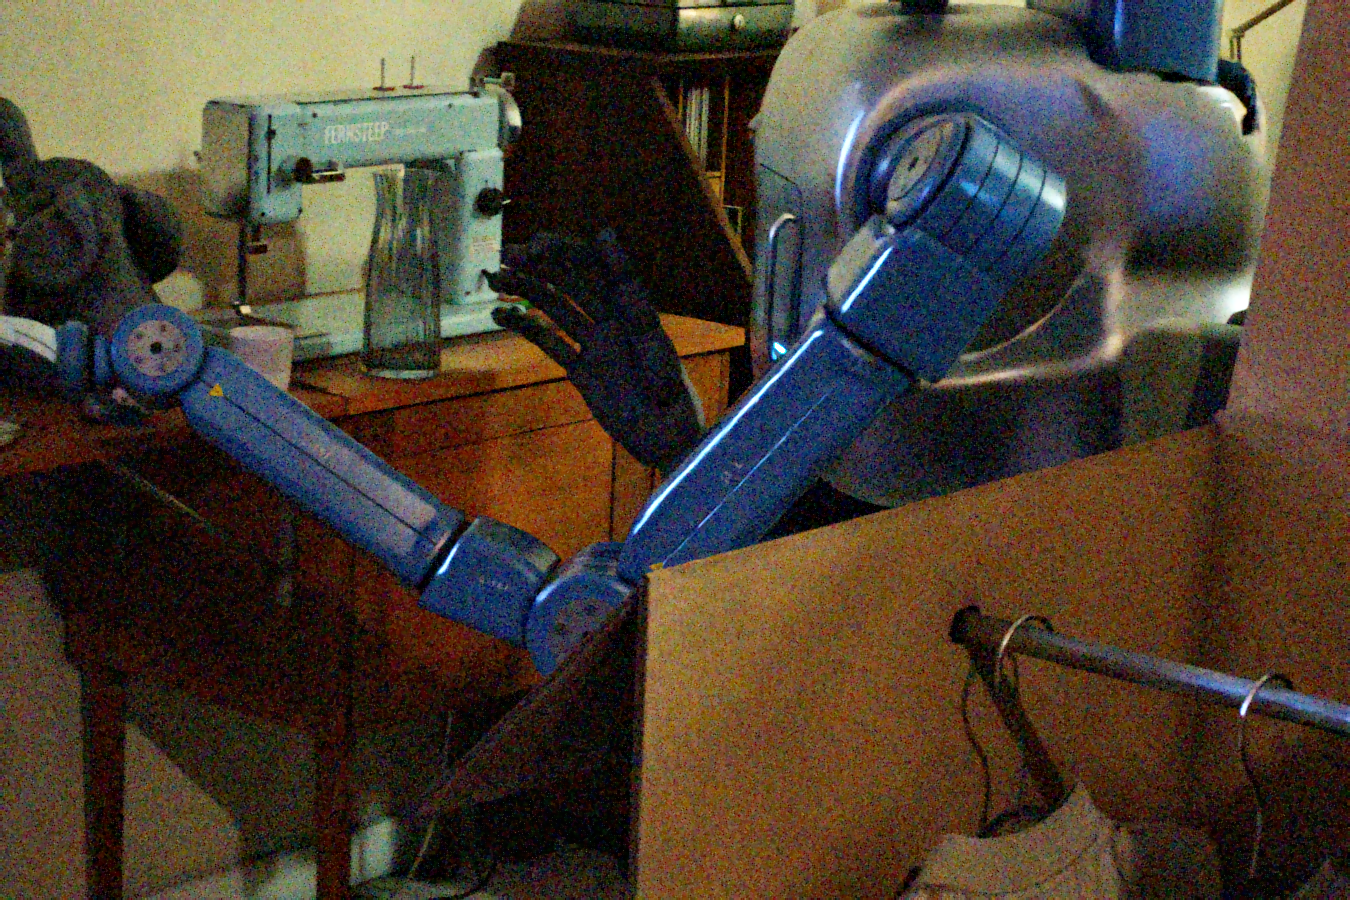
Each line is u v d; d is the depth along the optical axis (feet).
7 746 10.427
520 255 8.726
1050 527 5.286
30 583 10.389
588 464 10.370
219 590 9.872
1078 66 7.915
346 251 11.340
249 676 9.833
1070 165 7.954
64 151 10.186
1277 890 5.776
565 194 11.613
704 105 11.866
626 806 11.845
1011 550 5.195
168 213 9.259
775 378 7.650
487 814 12.342
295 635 9.657
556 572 8.000
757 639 4.644
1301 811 5.718
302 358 9.799
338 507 7.925
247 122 9.661
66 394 7.985
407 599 9.756
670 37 11.514
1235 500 5.724
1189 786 5.878
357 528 7.924
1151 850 5.413
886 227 7.613
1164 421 6.059
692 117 11.817
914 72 7.827
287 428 7.944
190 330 7.942
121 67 10.321
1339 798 5.661
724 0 11.680
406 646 9.790
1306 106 5.677
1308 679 5.672
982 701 5.204
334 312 10.294
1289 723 5.711
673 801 4.541
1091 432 7.986
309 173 9.784
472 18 11.667
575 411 10.250
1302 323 5.636
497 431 9.950
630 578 7.832
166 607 10.063
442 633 9.919
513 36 11.870
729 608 4.571
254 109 9.667
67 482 10.446
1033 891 5.085
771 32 12.010
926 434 7.996
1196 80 7.997
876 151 7.829
